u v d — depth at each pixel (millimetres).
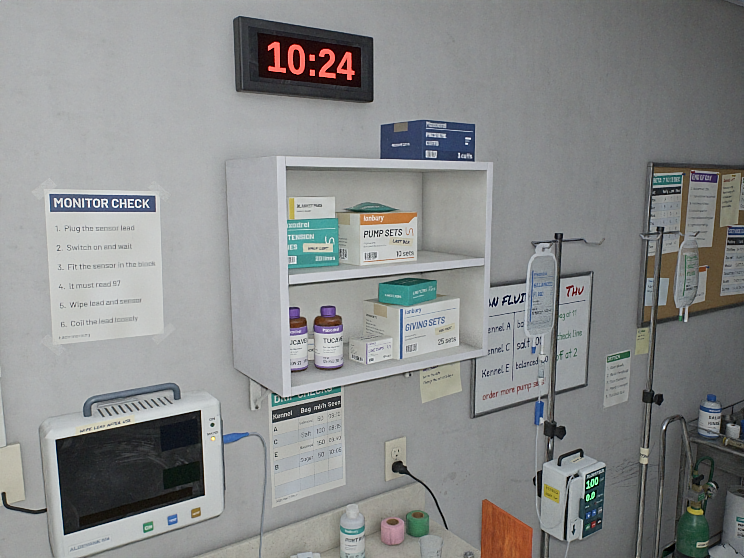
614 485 2382
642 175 2221
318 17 1431
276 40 1343
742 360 2843
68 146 1176
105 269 1241
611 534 2415
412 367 1393
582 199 2050
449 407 1832
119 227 1246
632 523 2491
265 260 1223
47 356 1203
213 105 1321
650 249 2287
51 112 1153
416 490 1769
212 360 1395
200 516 1223
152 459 1152
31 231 1160
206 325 1377
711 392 2718
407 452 1762
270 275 1210
